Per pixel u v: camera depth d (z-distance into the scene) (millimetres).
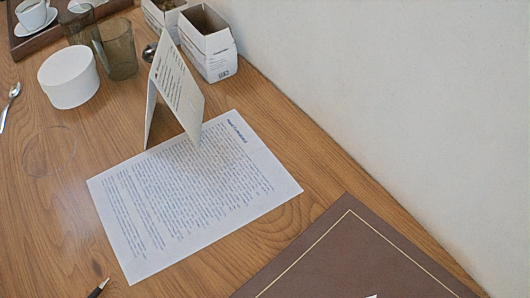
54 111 585
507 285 354
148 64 656
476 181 346
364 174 504
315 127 557
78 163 514
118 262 420
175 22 652
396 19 342
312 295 378
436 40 313
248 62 668
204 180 498
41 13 717
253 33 601
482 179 337
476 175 343
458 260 421
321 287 383
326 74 490
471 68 293
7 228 438
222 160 519
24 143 539
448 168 375
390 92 403
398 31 348
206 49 565
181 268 419
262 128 556
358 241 418
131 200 476
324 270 396
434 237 447
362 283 384
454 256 425
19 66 677
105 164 514
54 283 394
